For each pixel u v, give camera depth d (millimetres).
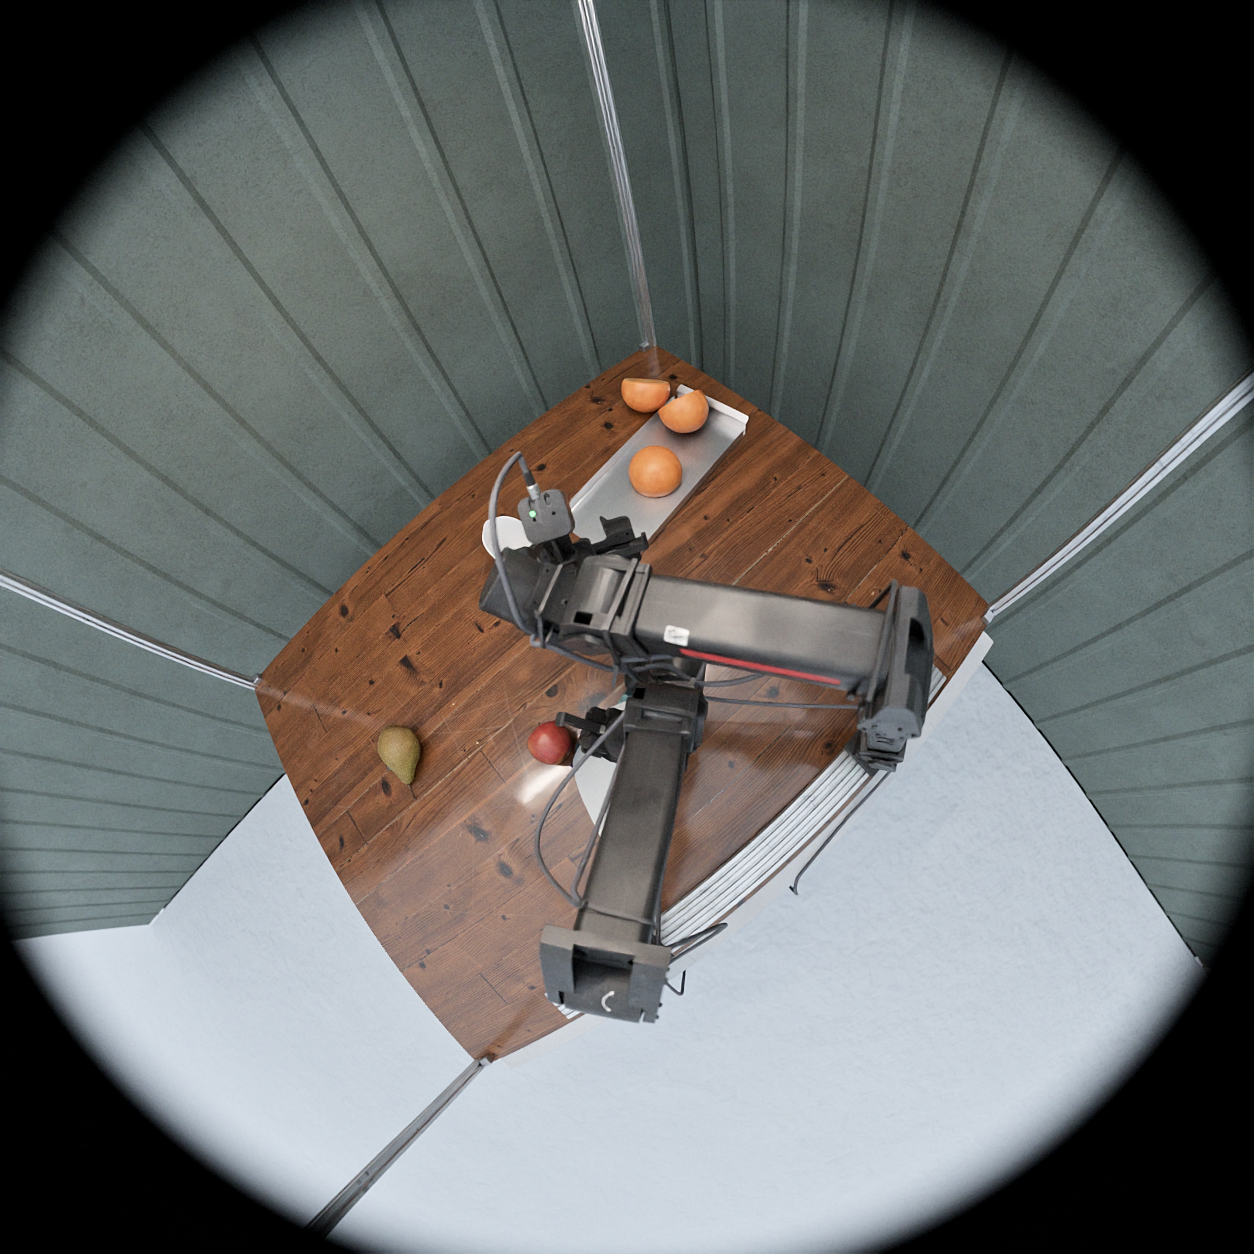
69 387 409
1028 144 329
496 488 366
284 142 411
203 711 1209
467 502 957
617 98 692
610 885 300
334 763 805
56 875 852
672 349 1616
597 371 1466
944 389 948
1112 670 881
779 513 838
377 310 849
